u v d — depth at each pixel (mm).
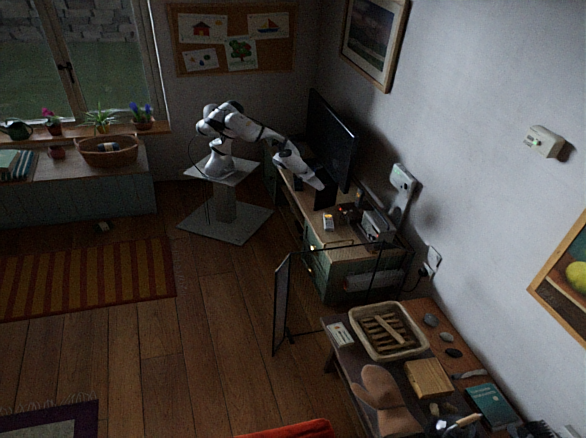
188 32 2830
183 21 2775
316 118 2842
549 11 1318
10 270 2767
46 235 3052
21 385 2165
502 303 1760
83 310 2543
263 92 3274
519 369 1736
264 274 2831
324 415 2101
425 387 1756
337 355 1930
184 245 3023
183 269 2840
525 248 1587
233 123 2271
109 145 2954
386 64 2244
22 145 3137
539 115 1422
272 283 2771
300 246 2922
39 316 2495
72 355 2308
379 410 1689
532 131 1408
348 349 1951
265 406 2126
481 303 1888
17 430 1986
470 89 1708
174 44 2859
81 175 2891
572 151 1331
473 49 1653
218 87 3163
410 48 2041
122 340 2393
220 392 2175
